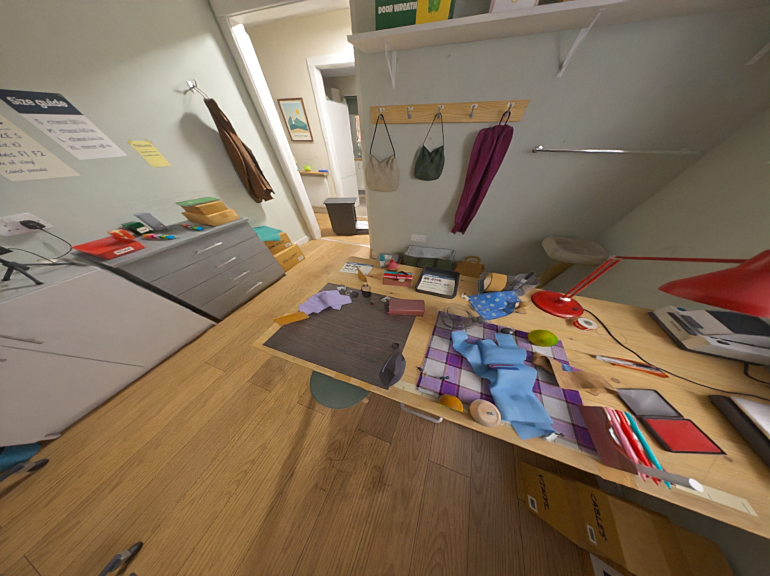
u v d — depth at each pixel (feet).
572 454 1.229
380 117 3.568
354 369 1.673
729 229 2.256
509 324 2.077
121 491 2.486
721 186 2.470
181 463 2.699
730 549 1.570
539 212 4.117
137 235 3.615
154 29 3.111
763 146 2.236
